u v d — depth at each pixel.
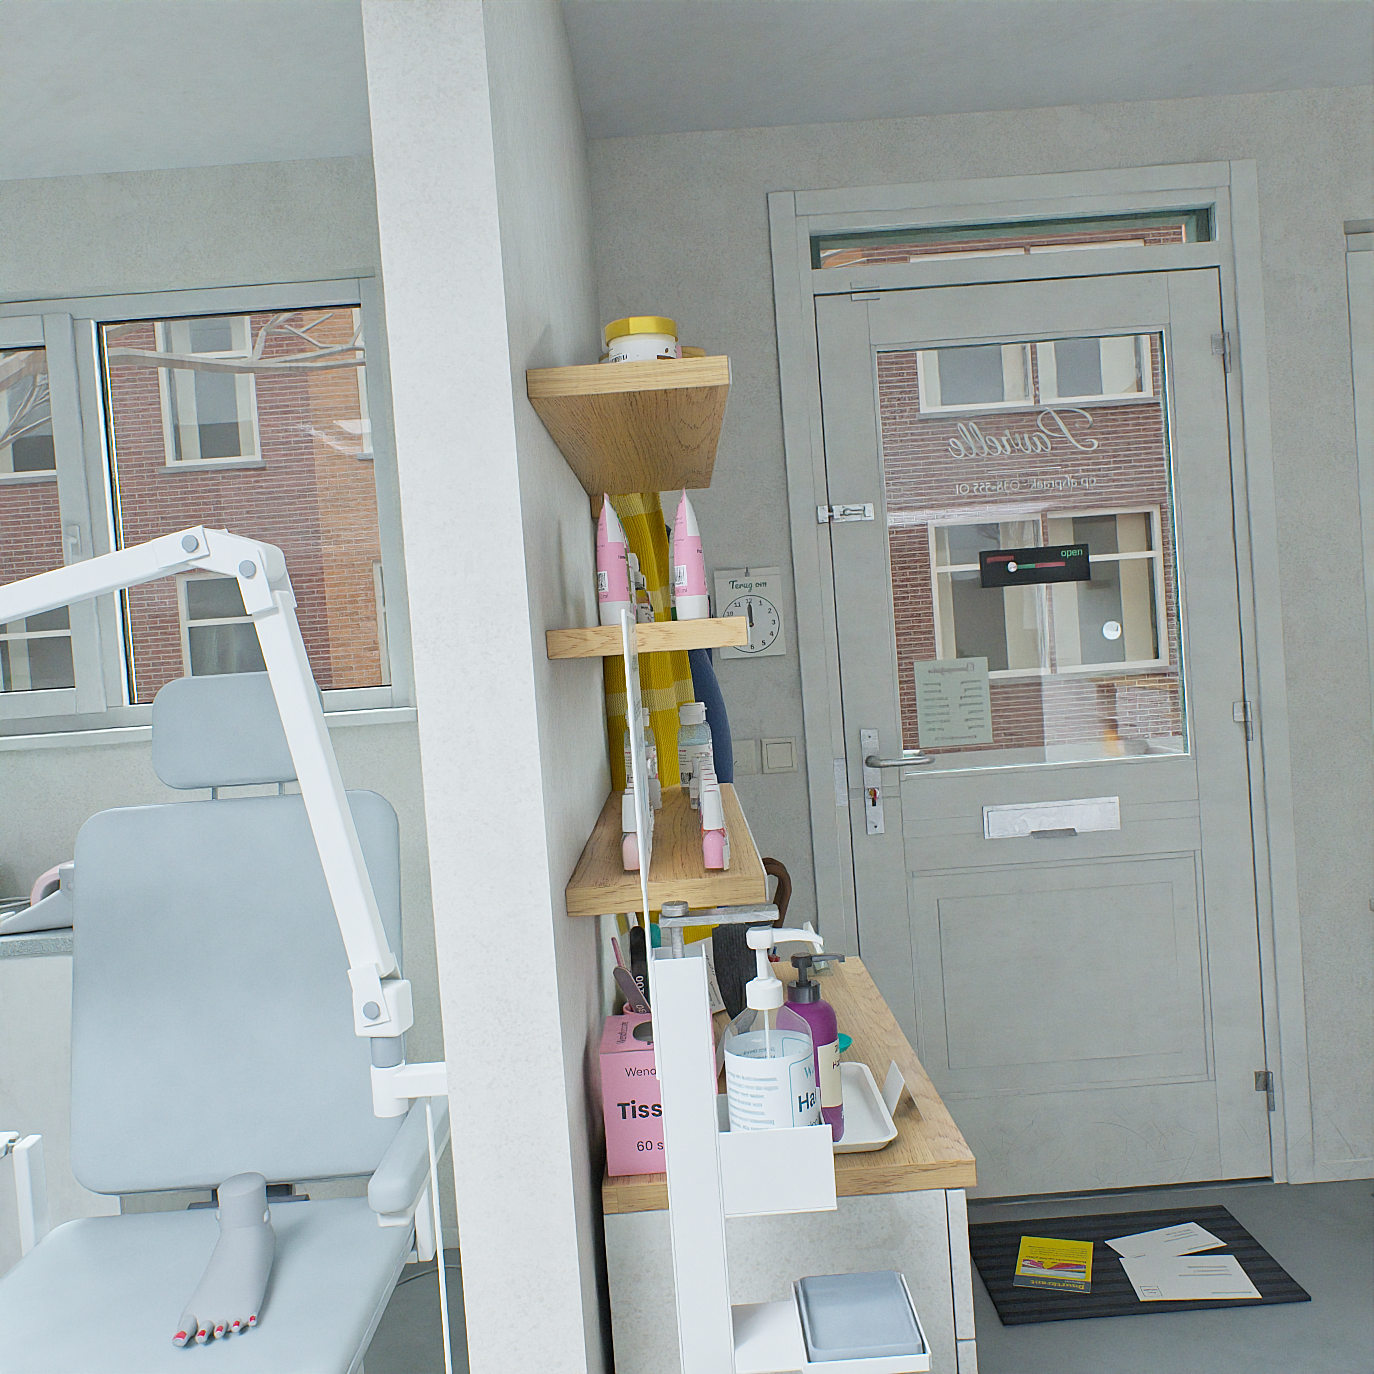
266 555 1.154
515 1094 1.071
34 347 2.904
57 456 2.876
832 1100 1.240
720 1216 1.008
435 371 1.052
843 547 2.860
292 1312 1.551
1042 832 2.869
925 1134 1.262
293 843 1.960
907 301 2.844
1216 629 2.874
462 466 1.054
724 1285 1.010
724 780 2.305
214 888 1.945
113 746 2.854
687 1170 1.006
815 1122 1.013
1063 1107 2.904
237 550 1.157
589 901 1.187
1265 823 2.885
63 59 2.294
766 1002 1.010
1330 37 2.581
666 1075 1.004
